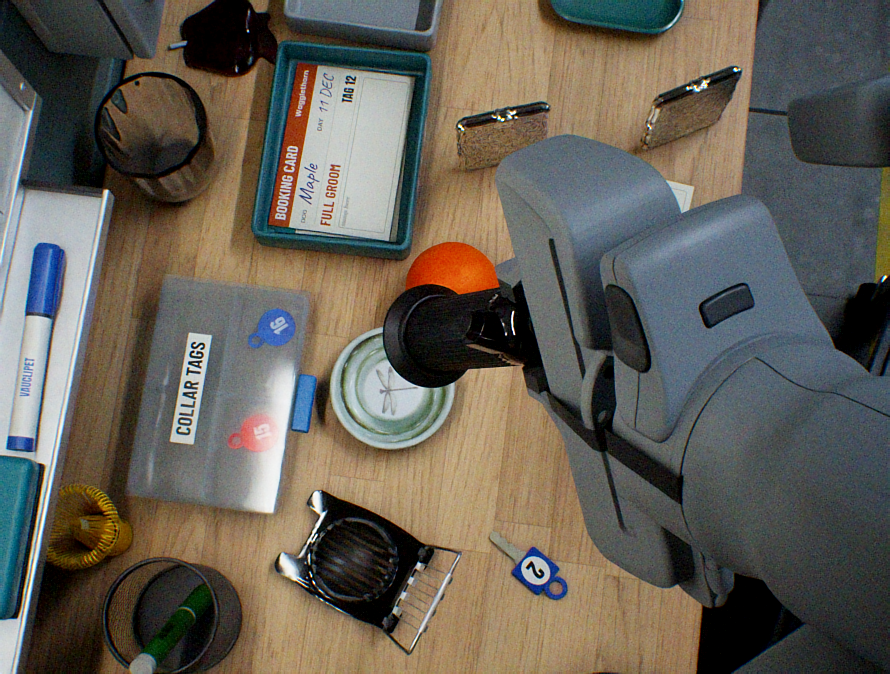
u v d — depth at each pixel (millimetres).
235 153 1121
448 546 1048
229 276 1099
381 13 1135
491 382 1073
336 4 1138
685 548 582
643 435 492
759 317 488
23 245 908
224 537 1056
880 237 1986
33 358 874
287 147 1109
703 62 1121
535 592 1034
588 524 640
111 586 954
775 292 491
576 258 521
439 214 1103
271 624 1041
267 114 1127
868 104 760
